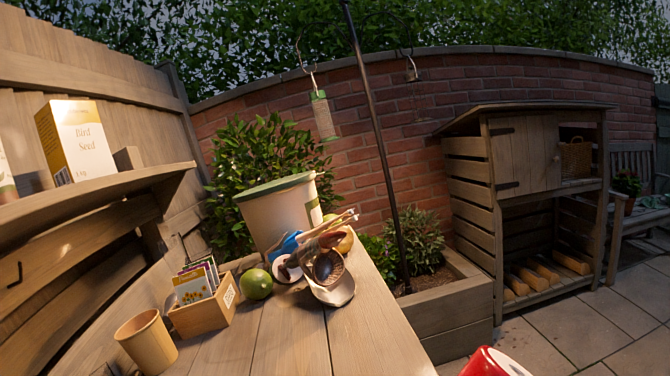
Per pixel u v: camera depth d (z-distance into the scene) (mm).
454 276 1519
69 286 456
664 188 1820
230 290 573
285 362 394
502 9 1457
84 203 372
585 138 1291
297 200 634
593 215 1465
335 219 563
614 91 1404
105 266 581
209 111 1305
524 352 1394
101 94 580
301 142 1117
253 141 1100
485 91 1418
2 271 237
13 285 245
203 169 1381
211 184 1119
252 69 1504
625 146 1559
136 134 818
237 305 591
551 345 1372
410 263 1590
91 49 517
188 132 1263
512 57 1309
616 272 1708
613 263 1519
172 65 1102
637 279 1564
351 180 1608
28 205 202
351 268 604
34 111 358
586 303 1548
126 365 471
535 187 1221
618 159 1607
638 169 1646
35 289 295
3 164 186
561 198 1706
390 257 1424
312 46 1464
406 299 1340
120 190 464
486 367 167
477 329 1415
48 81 363
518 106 1007
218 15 1349
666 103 1398
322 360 380
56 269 344
